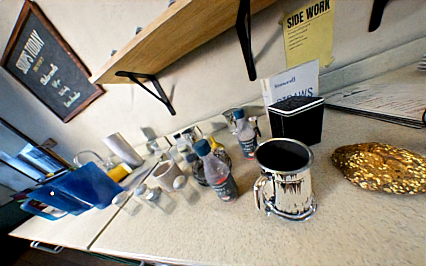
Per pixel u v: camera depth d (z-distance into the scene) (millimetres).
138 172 573
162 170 356
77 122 786
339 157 188
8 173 1519
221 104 605
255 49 458
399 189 122
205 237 181
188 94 593
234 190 208
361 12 360
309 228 138
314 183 185
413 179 117
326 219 139
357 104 292
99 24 459
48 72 586
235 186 214
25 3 421
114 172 543
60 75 589
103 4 421
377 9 347
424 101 206
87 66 561
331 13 371
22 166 1418
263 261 130
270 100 357
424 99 210
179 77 551
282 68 484
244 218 184
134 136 795
